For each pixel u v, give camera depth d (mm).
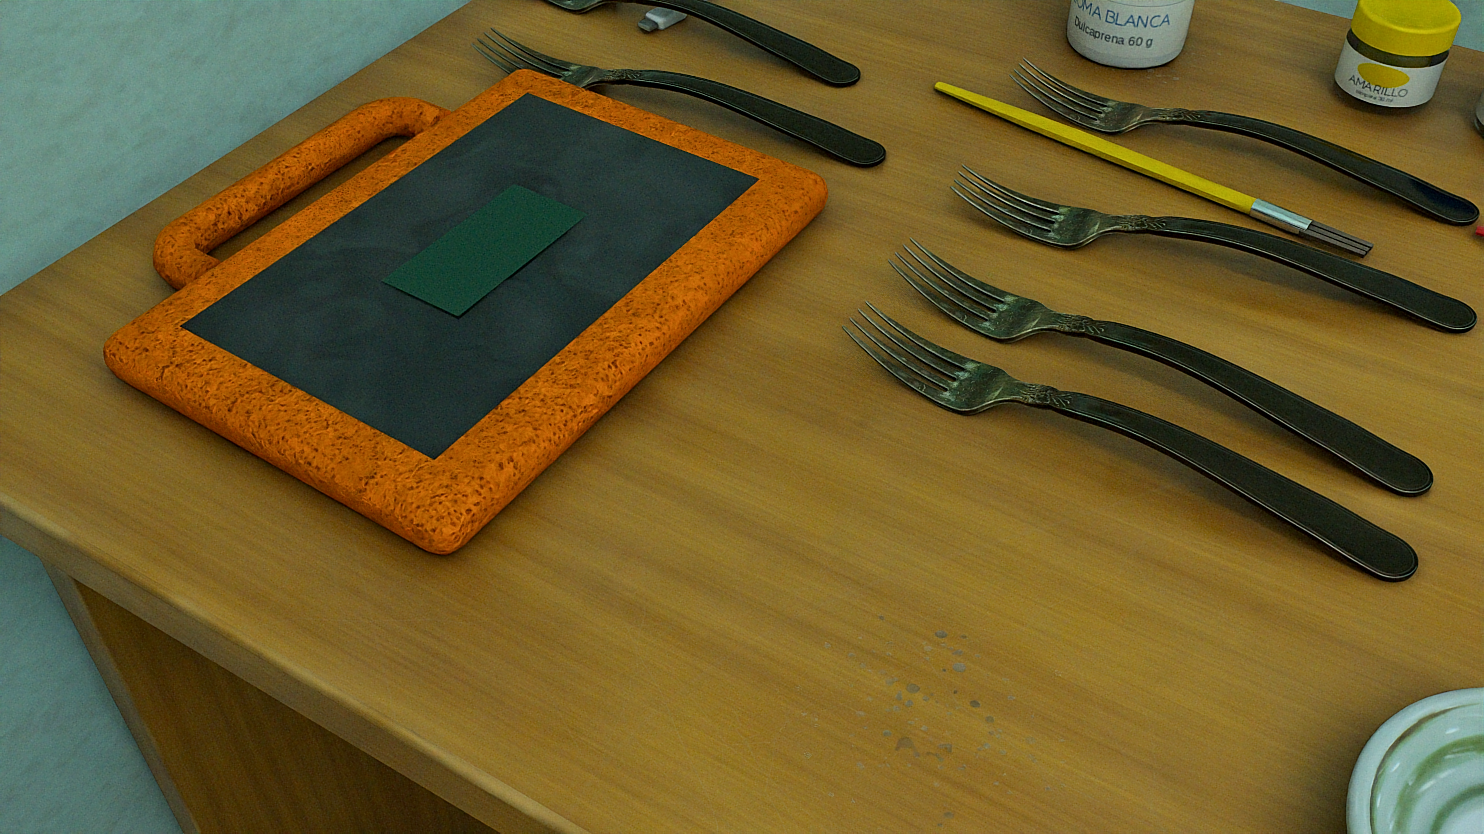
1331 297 506
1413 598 405
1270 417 447
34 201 523
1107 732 373
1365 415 461
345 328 465
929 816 355
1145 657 390
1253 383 454
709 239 501
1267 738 371
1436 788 348
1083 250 526
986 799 358
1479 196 552
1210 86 612
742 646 393
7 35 490
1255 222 539
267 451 434
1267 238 507
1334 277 497
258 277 485
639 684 384
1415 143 580
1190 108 599
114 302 504
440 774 373
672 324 473
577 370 450
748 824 353
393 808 831
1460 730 353
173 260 497
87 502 433
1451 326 490
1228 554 418
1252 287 510
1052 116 595
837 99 605
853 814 355
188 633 413
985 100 594
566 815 355
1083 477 441
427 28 650
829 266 519
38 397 468
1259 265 520
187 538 422
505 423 432
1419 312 492
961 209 546
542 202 516
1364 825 326
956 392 466
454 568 414
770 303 504
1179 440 432
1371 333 491
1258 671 387
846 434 455
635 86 613
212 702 651
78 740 646
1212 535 423
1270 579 411
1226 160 570
